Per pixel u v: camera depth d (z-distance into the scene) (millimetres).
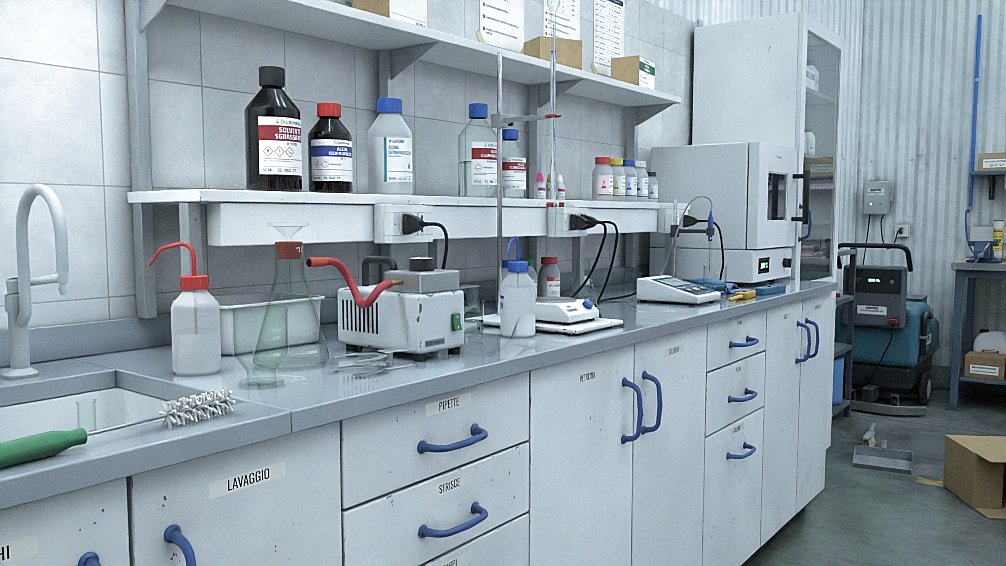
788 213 2951
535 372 1464
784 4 4172
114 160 1428
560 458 1547
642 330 1743
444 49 1878
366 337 1407
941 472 3554
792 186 2972
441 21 2088
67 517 812
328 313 1822
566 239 2617
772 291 2509
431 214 1662
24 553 781
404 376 1217
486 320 1769
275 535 1019
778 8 4097
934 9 5131
